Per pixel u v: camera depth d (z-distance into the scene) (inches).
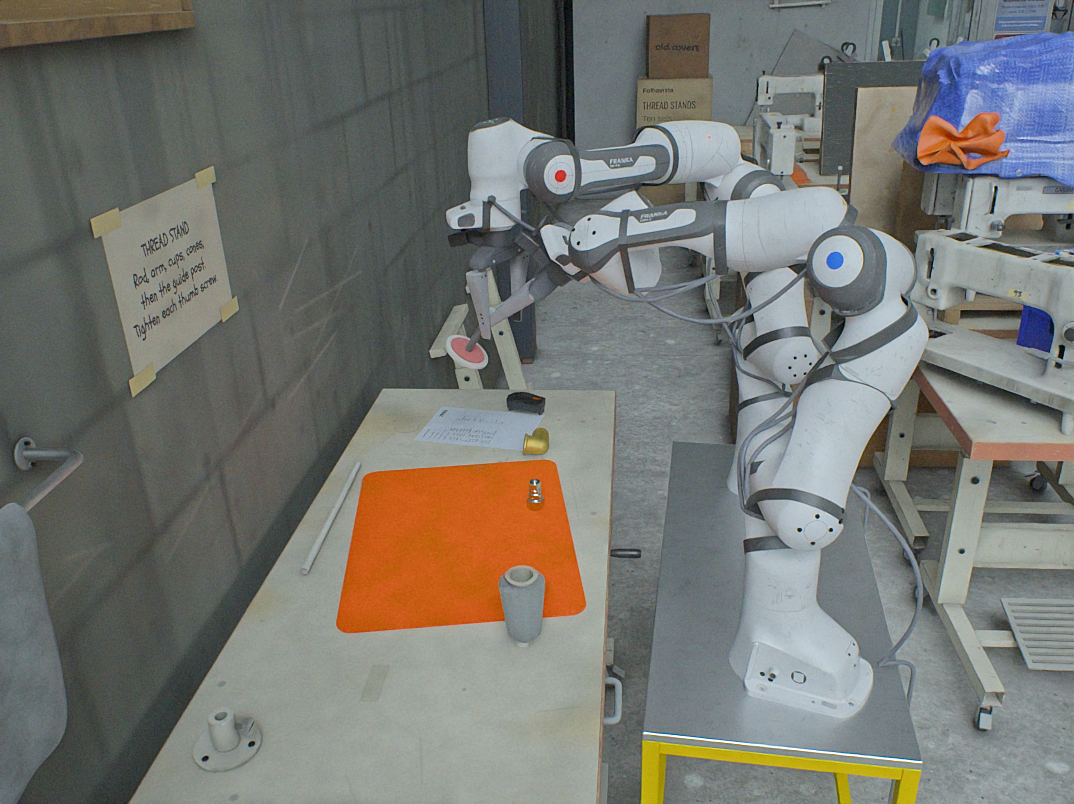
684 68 261.68
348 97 76.64
